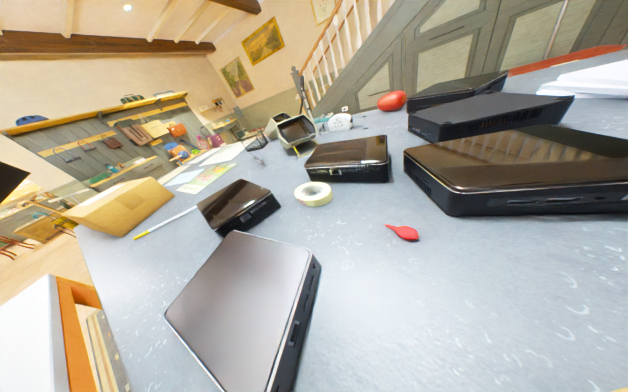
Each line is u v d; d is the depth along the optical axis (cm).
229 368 10.0
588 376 7.6
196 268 22.4
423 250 14.4
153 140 288.4
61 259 204.6
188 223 34.0
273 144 63.7
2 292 184.6
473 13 155.7
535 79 33.2
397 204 19.5
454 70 186.6
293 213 24.8
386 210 19.3
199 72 374.5
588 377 7.6
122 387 66.8
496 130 22.1
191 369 13.1
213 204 27.9
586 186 11.0
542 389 7.7
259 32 313.2
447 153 17.8
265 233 23.3
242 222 24.0
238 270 15.9
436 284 12.2
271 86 382.8
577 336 8.5
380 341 10.8
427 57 187.6
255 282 14.2
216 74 413.9
